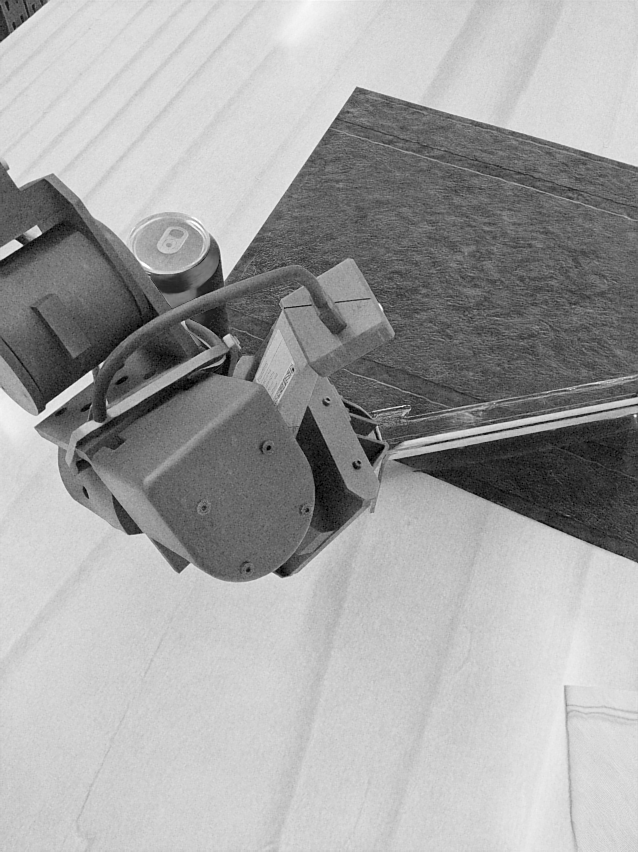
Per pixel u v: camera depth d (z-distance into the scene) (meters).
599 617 0.484
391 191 0.686
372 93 0.763
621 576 0.499
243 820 0.415
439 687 0.457
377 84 0.778
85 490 0.333
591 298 0.625
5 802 0.416
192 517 0.264
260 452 0.279
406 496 0.525
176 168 0.698
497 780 0.430
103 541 0.499
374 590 0.488
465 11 0.858
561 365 0.587
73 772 0.425
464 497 0.526
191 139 0.721
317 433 0.370
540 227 0.668
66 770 0.425
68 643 0.463
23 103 0.741
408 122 0.741
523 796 0.427
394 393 0.567
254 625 0.473
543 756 0.438
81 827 0.411
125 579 0.486
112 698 0.447
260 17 0.836
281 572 0.400
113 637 0.466
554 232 0.666
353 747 0.437
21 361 0.276
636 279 0.639
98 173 0.691
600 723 0.445
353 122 0.738
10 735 0.434
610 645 0.474
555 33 0.840
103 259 0.292
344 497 0.357
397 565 0.498
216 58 0.792
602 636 0.477
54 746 0.432
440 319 0.607
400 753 0.436
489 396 0.569
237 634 0.470
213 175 0.695
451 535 0.511
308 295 0.302
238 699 0.449
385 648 0.468
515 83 0.788
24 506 0.511
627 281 0.637
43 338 0.280
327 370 0.300
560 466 0.538
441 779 0.430
